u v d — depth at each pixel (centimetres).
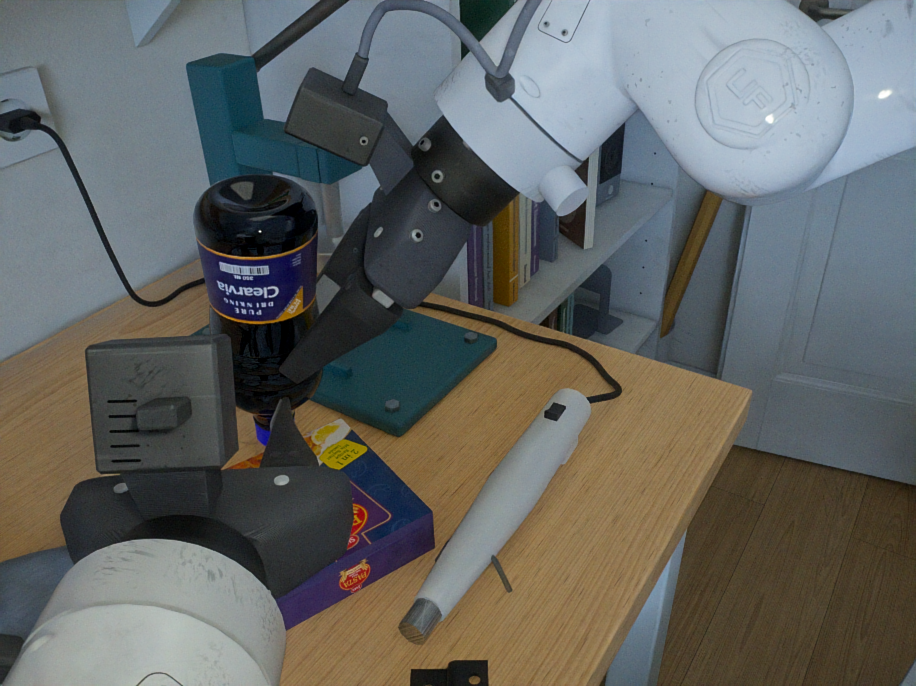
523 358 75.0
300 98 34.9
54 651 19.4
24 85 72.5
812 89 28.1
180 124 90.4
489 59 33.2
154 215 91.0
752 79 28.5
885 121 37.1
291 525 28.0
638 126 154.7
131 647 19.4
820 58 28.2
